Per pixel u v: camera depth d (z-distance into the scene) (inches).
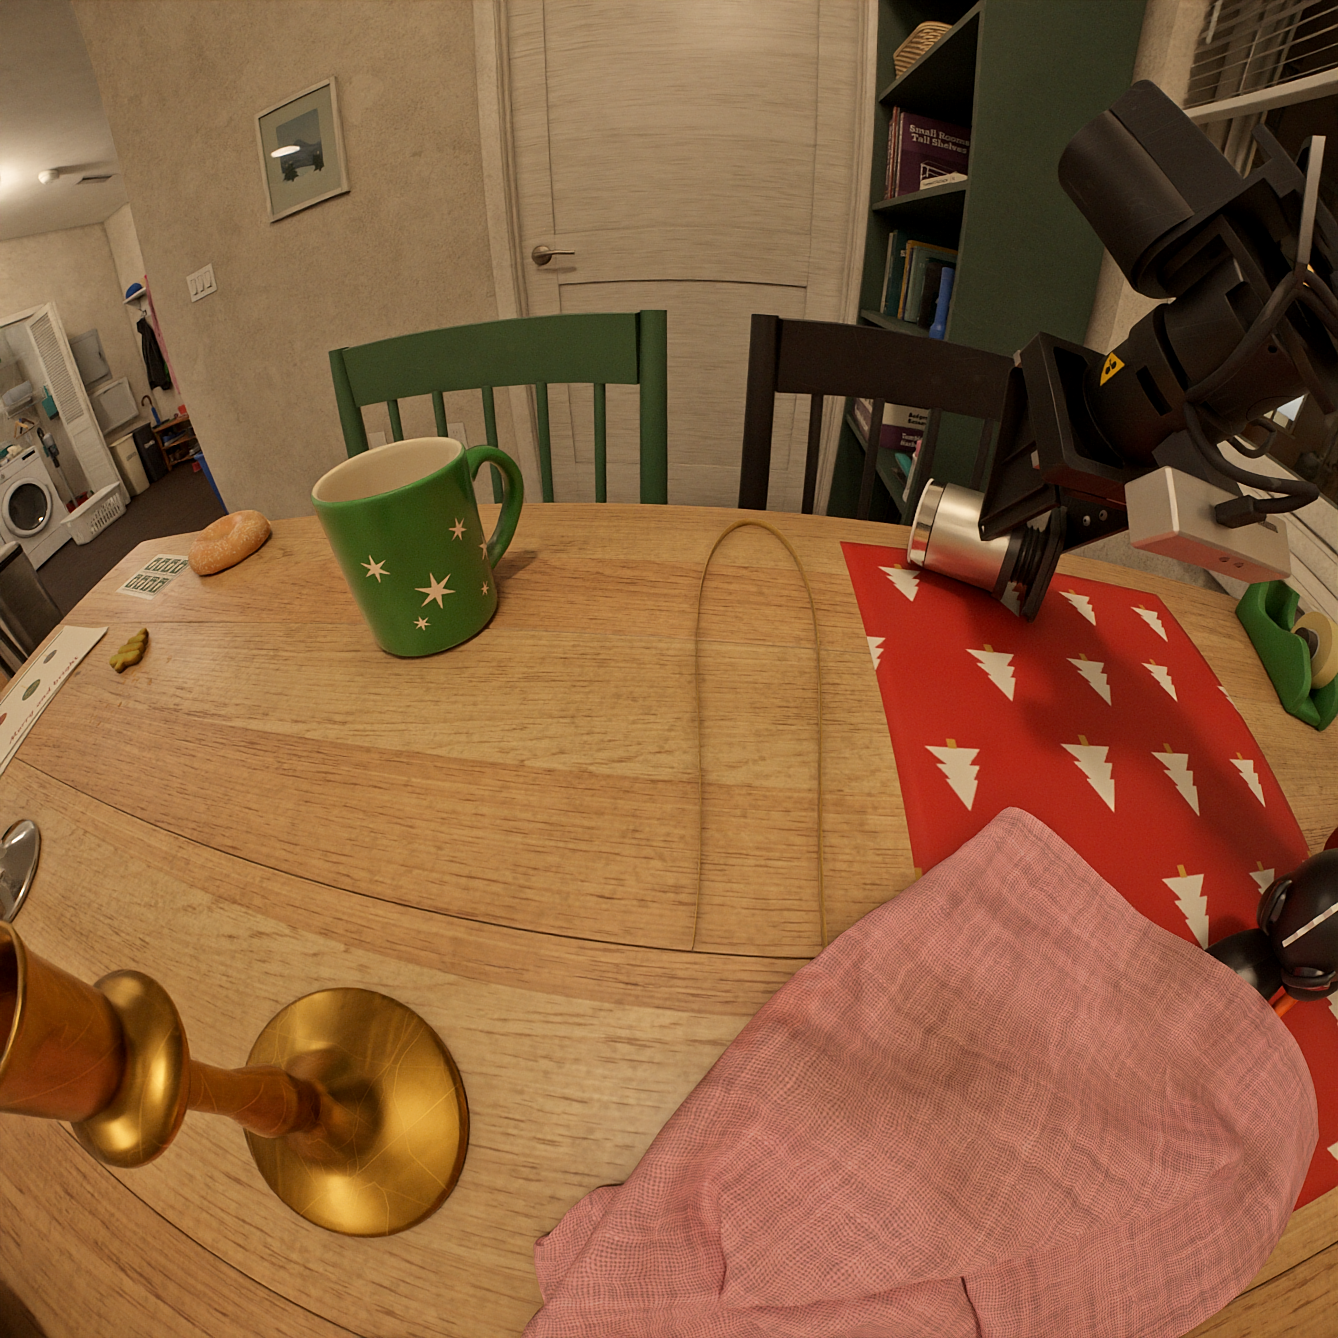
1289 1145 2.42
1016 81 11.92
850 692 9.73
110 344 93.24
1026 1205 3.13
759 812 7.99
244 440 62.90
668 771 8.56
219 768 8.47
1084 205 4.15
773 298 49.21
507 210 41.26
